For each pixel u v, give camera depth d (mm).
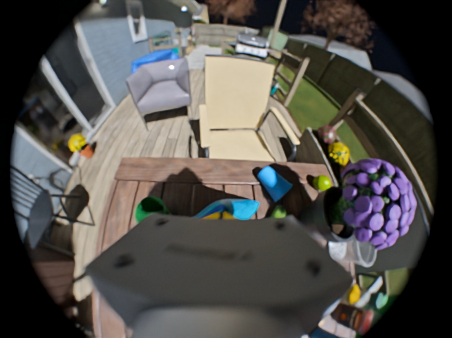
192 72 2760
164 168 373
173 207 315
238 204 203
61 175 799
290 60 5688
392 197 84
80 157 1104
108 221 260
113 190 310
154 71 1183
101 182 1002
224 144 884
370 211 107
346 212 145
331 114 2597
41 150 511
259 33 6373
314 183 379
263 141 951
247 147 889
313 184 388
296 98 2605
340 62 2634
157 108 1216
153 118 1583
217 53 4900
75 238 647
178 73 1100
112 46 1089
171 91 1160
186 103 1292
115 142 1297
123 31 1129
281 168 422
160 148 1312
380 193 102
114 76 1438
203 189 353
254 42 1822
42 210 357
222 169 394
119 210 283
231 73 658
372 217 102
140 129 1448
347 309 135
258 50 1964
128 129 1435
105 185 995
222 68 626
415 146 944
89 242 680
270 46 2319
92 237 713
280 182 324
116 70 1429
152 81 1237
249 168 407
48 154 606
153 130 1454
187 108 1766
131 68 1818
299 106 2336
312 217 254
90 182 974
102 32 757
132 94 958
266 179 342
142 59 1718
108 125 1459
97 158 1141
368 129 2294
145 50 2042
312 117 2191
